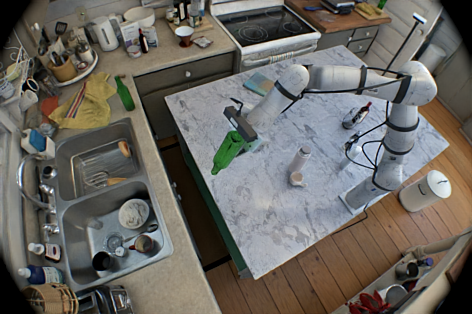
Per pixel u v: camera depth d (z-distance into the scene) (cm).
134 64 146.8
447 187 164.5
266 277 164.4
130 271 82.7
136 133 117.2
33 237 81.6
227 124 128.9
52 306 42.9
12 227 70.9
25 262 72.0
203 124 128.0
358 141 127.5
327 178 113.9
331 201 107.4
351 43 213.2
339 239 181.5
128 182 102.2
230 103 137.7
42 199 95.1
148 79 153.9
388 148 70.1
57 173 102.3
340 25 178.1
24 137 94.0
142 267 83.9
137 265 84.1
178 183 200.0
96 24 143.5
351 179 114.2
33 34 77.8
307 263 170.7
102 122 119.7
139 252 104.0
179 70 159.7
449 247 125.3
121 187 102.1
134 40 150.7
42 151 100.7
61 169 107.4
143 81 153.3
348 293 159.5
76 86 134.1
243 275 133.3
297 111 137.1
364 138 129.0
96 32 141.0
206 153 118.0
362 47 227.0
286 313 151.7
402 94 50.8
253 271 89.7
